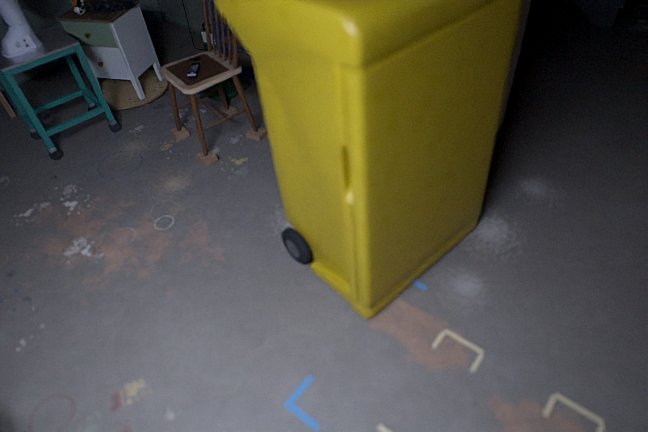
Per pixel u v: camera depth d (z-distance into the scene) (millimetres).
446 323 1983
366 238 1649
